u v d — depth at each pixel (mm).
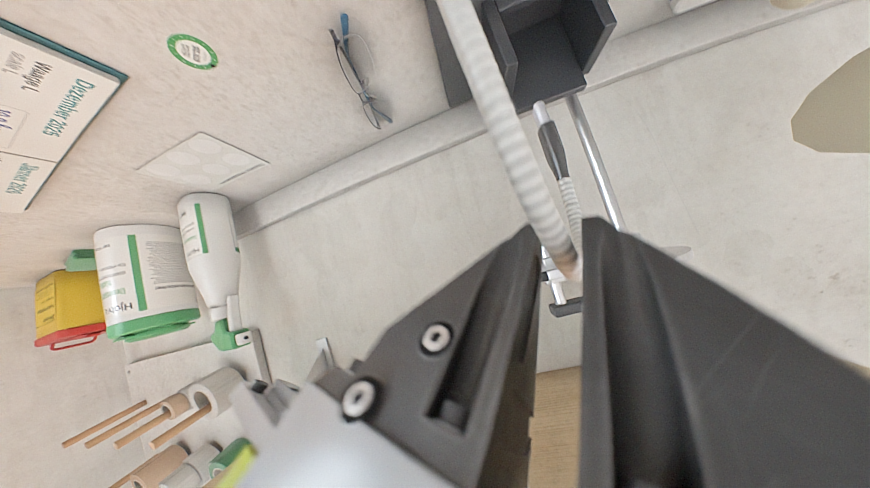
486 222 311
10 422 362
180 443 453
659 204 260
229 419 411
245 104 210
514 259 56
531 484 154
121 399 509
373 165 334
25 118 144
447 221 325
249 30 154
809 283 220
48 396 412
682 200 253
